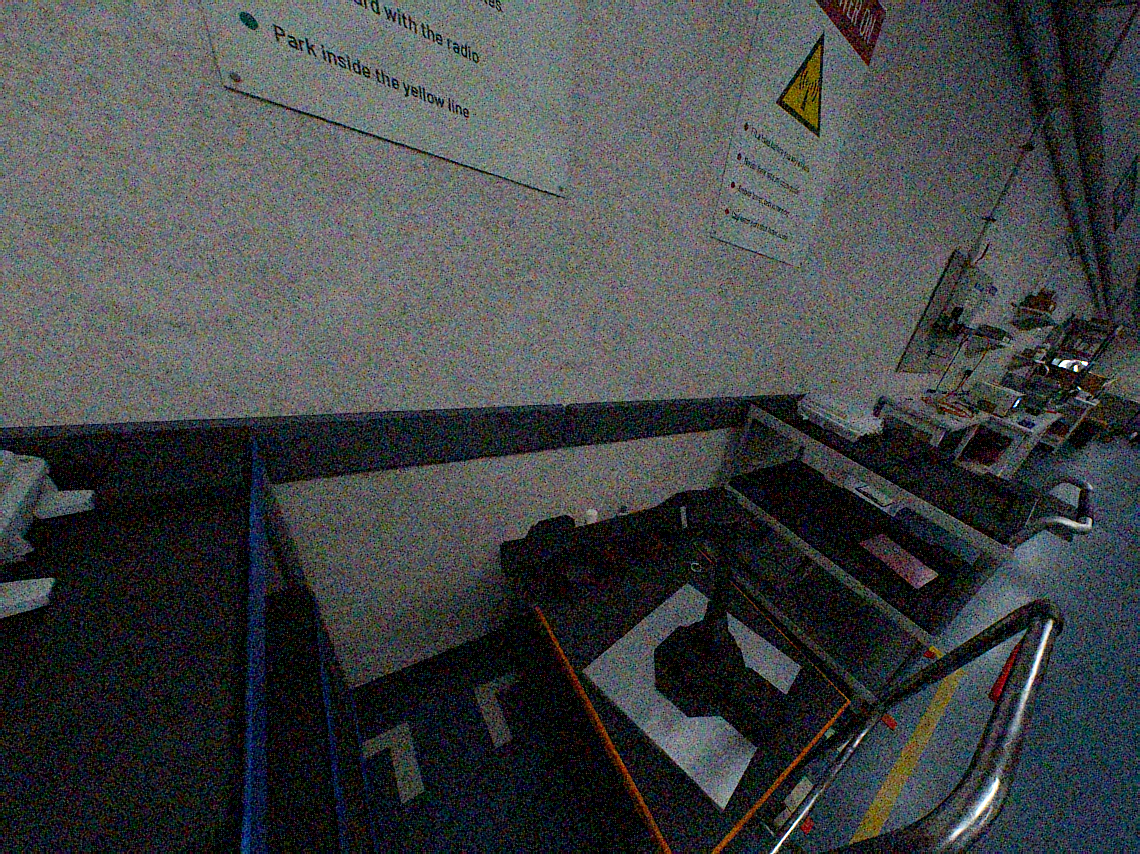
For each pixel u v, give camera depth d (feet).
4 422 1.579
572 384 3.140
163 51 1.398
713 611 2.439
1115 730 5.504
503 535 3.478
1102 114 6.139
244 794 0.897
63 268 1.489
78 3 1.269
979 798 0.940
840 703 2.885
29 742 0.845
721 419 4.545
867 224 4.523
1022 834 3.998
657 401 3.770
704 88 2.625
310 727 1.851
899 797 3.994
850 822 3.690
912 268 5.749
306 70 1.598
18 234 1.401
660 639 2.881
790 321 4.537
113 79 1.367
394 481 2.653
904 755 4.386
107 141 1.417
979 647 2.076
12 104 1.284
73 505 1.349
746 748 2.386
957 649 2.205
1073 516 12.843
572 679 2.555
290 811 1.607
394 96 1.780
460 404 2.669
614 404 3.446
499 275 2.423
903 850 0.968
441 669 3.820
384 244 2.021
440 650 3.702
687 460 4.649
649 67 2.364
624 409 3.532
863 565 4.181
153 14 1.354
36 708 0.892
